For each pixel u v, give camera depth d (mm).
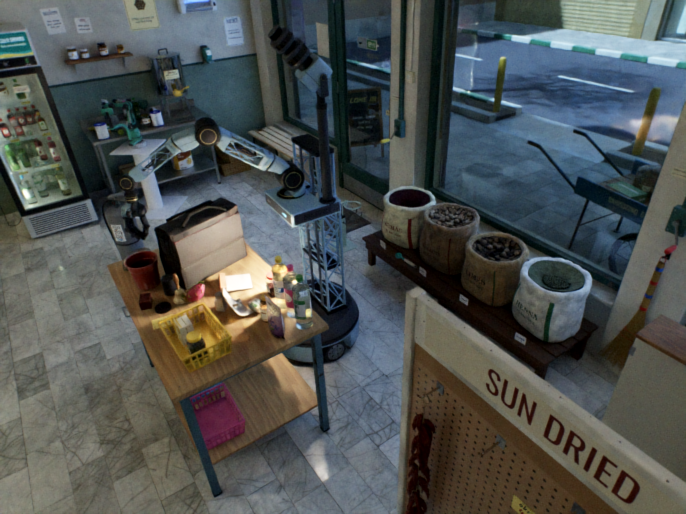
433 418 1247
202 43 5196
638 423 2225
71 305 3702
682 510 706
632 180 4016
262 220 4750
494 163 5779
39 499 2395
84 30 4523
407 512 1449
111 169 5229
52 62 4492
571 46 11216
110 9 4572
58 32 4415
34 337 3404
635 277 2666
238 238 2656
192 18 5026
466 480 1217
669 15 11894
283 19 5349
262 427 2493
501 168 5651
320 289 3052
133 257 2516
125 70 4879
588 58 10527
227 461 2551
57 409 2865
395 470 2484
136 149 4590
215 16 5149
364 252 4220
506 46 11867
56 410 2858
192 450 2611
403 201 3741
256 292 2475
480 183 5323
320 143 2398
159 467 2529
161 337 2209
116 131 4731
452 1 3412
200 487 2430
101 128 4511
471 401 1076
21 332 3453
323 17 12140
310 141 2635
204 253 2502
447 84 3813
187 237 2388
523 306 2839
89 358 3217
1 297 3810
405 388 1293
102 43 4552
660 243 2484
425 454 1234
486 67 10007
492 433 1051
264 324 2267
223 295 2283
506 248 3110
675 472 2151
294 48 2093
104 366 3152
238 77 5596
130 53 4721
